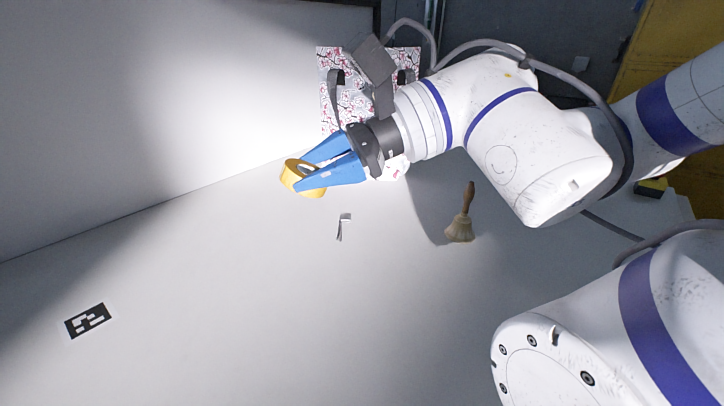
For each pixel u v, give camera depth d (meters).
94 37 0.701
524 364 0.272
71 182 0.751
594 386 0.212
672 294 0.179
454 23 2.775
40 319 0.563
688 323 0.167
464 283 0.646
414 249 0.745
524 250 0.743
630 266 0.226
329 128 1.005
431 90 0.350
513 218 0.868
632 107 0.312
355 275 0.666
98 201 0.807
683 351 0.167
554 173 0.269
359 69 0.333
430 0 2.704
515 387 0.288
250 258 0.713
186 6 0.825
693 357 0.163
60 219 0.756
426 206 0.924
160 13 0.785
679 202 0.957
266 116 1.141
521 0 2.412
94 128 0.753
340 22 1.285
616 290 0.220
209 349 0.512
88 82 0.717
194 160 0.977
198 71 0.902
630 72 1.867
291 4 1.075
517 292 0.625
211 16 0.882
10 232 0.693
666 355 0.175
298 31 1.134
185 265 0.691
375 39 0.305
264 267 0.687
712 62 0.255
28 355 0.501
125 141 0.813
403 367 0.486
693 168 1.862
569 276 0.666
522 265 0.696
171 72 0.847
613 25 2.153
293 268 0.684
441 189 1.022
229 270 0.678
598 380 0.208
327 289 0.630
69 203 0.760
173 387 0.457
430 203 0.940
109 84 0.749
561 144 0.275
